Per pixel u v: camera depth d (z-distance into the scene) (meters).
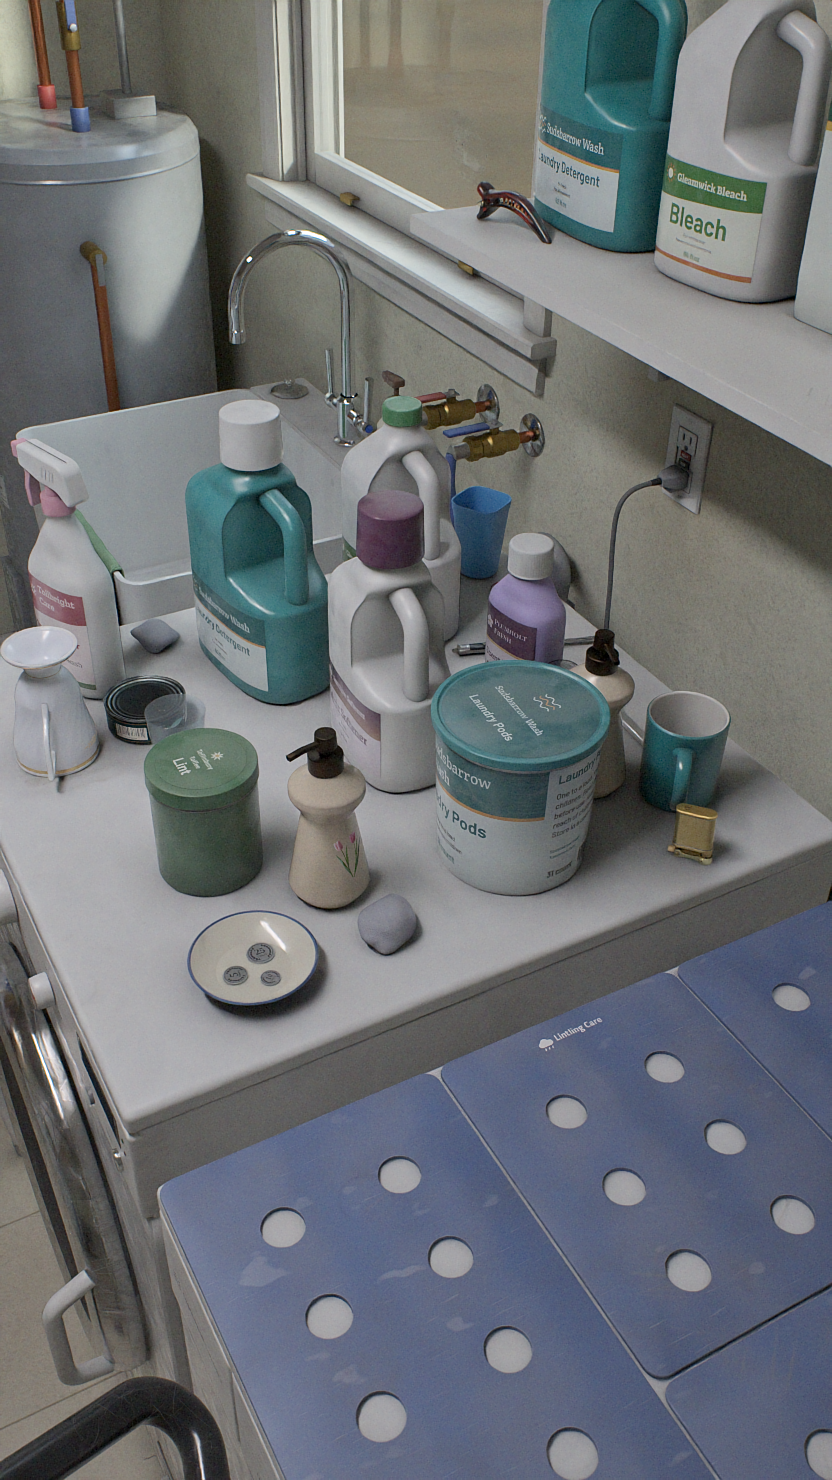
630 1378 0.856
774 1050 1.073
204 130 2.651
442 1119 1.015
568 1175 0.977
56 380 2.449
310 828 1.157
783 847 1.277
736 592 1.584
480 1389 0.849
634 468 1.695
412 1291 0.902
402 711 1.270
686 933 1.257
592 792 1.197
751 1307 0.896
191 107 2.678
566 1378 0.855
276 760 1.376
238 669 1.455
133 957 1.152
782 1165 0.986
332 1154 0.989
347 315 2.129
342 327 2.144
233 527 1.371
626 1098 1.033
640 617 1.775
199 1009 1.105
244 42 2.372
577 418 1.777
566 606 1.629
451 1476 0.806
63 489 1.322
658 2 1.205
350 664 1.288
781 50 1.127
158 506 2.479
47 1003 1.215
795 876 1.296
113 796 1.326
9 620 3.243
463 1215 0.949
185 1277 0.955
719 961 1.150
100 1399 0.848
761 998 1.117
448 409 1.925
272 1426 0.829
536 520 1.942
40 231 2.290
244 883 1.221
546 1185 0.970
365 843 1.274
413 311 2.064
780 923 1.188
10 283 2.357
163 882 1.227
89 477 2.388
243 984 1.120
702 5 1.371
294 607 1.391
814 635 1.484
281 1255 0.922
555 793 1.147
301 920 1.190
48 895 1.212
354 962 1.150
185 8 2.565
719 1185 0.971
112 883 1.226
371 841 1.277
